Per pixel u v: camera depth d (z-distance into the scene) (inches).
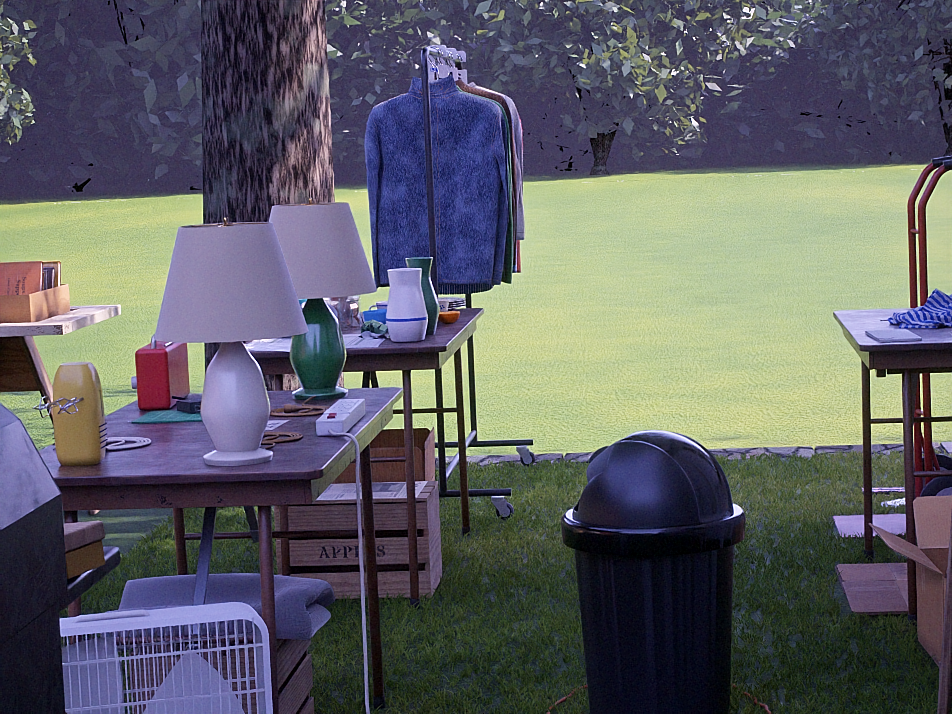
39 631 80.70
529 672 211.75
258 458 158.29
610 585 184.49
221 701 148.63
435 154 301.46
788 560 259.63
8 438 81.18
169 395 191.74
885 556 259.26
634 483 183.09
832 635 222.45
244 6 451.04
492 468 340.03
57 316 297.95
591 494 185.28
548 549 272.35
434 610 239.60
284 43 452.74
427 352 237.83
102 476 155.60
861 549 262.48
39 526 80.59
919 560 206.47
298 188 457.04
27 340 313.56
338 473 168.21
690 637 184.22
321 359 194.06
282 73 453.23
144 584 188.31
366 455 198.08
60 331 285.18
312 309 194.88
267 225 157.15
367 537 199.37
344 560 249.15
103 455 162.20
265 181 454.48
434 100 299.70
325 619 186.19
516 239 315.58
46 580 81.24
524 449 340.51
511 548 275.68
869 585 242.41
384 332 247.59
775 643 219.30
